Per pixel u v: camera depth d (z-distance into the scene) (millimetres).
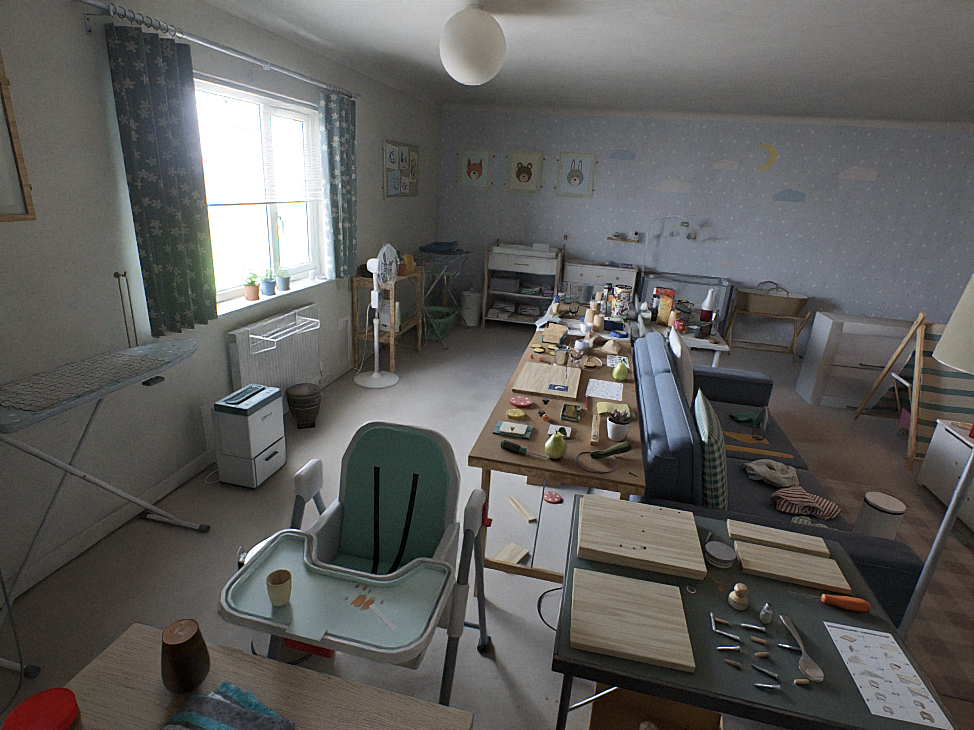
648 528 1519
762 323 6081
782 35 2774
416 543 1525
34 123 1927
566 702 1195
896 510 2573
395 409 3965
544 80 4402
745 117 5484
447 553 1407
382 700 989
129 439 2516
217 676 1014
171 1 2423
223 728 893
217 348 3023
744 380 3293
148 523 2549
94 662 1025
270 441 2916
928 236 5458
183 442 2861
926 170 5290
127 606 2071
